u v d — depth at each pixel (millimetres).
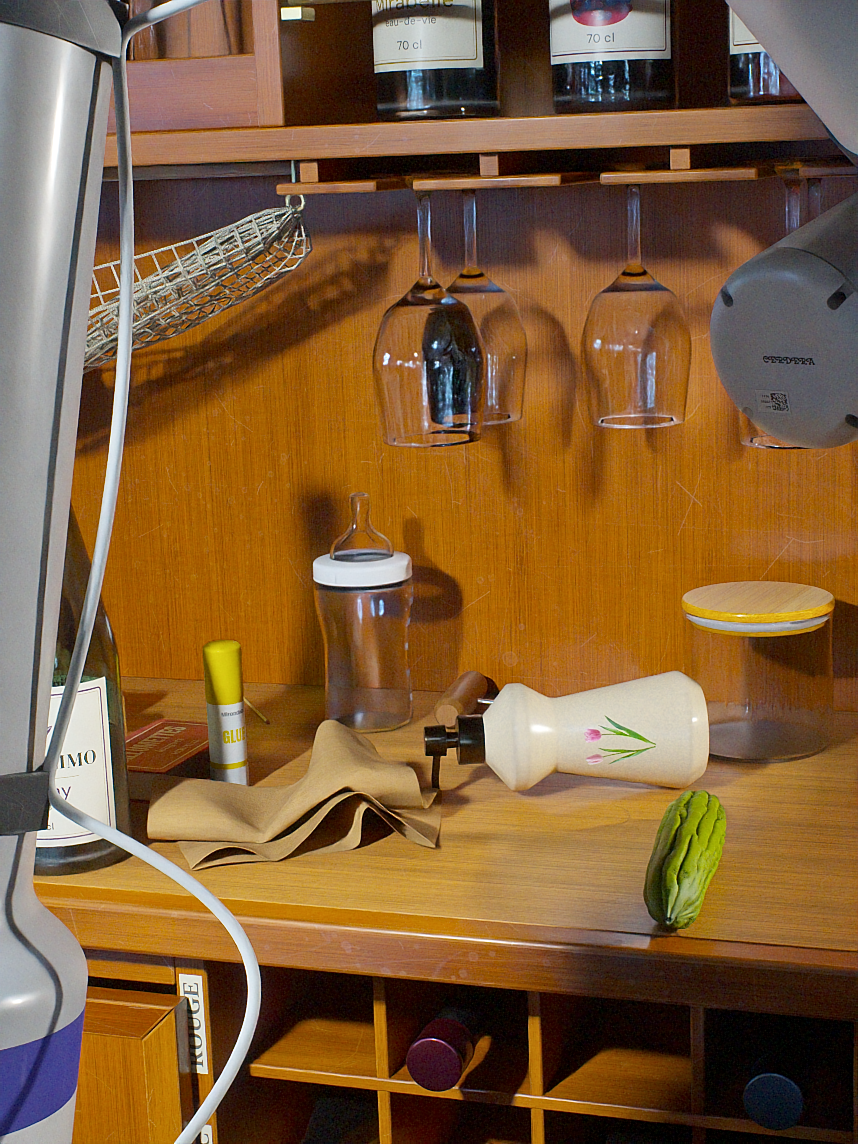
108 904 1117
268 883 1135
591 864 1145
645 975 1023
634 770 1244
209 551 1555
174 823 1196
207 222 1499
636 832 1195
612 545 1454
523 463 1462
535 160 1271
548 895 1100
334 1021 1239
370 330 1477
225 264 1311
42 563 594
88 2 578
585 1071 1159
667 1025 1215
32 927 607
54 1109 600
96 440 1566
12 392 572
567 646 1481
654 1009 1238
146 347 1536
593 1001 1245
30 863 614
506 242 1432
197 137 1234
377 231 1460
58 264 583
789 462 1402
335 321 1484
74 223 588
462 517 1485
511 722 1231
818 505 1402
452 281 1450
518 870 1140
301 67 1238
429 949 1058
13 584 582
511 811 1242
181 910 1103
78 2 575
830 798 1242
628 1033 1206
